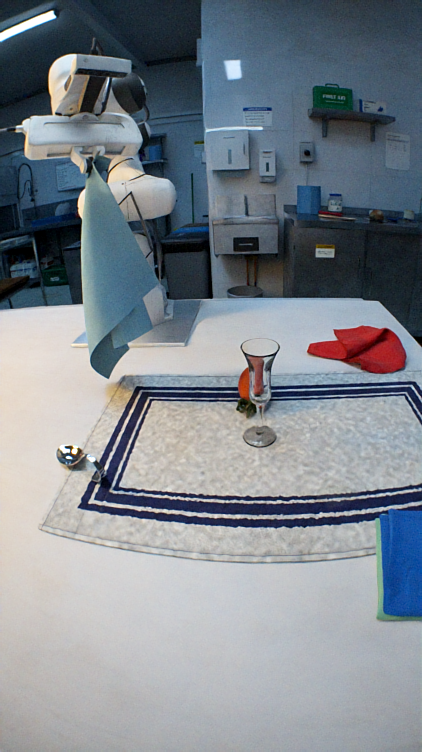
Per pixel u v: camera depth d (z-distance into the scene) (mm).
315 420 526
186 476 427
